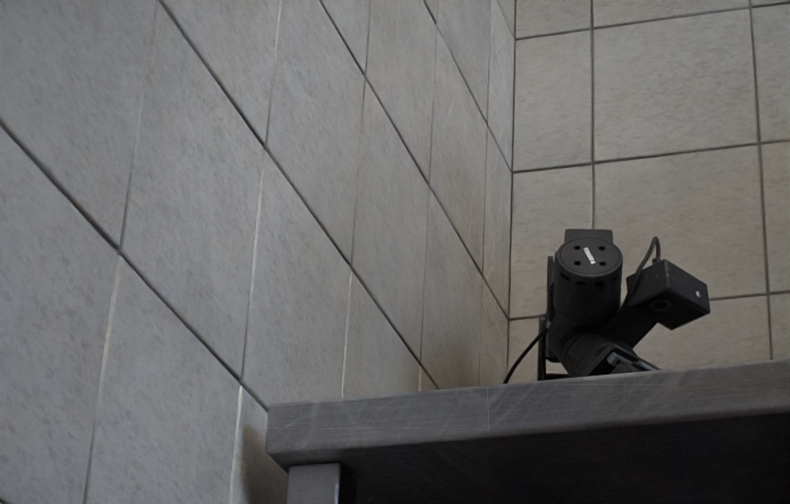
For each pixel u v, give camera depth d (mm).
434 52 1888
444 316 1814
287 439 1250
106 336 1089
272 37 1420
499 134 2131
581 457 1229
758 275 1999
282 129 1420
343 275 1524
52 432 1005
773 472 1237
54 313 1024
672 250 2049
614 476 1257
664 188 2093
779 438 1183
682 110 2137
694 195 2075
